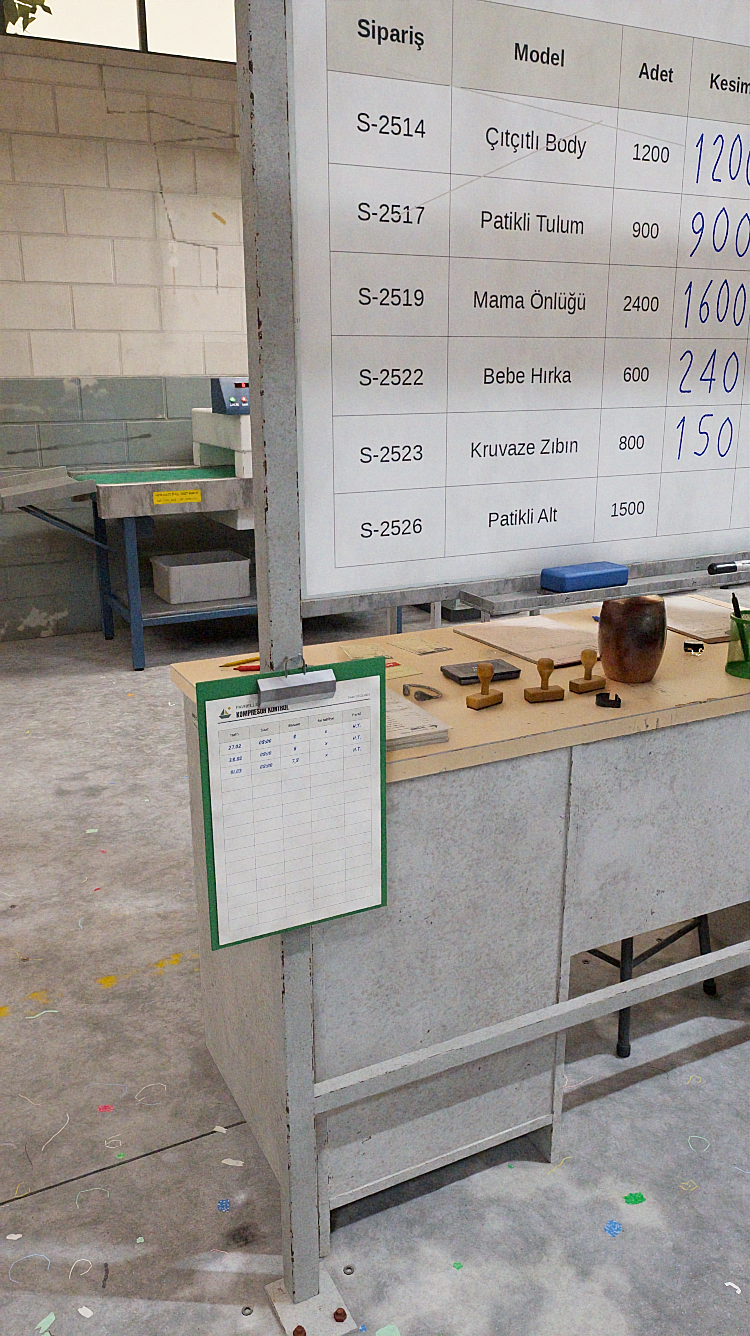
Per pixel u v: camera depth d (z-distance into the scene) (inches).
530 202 45.79
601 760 59.22
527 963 60.72
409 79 41.92
